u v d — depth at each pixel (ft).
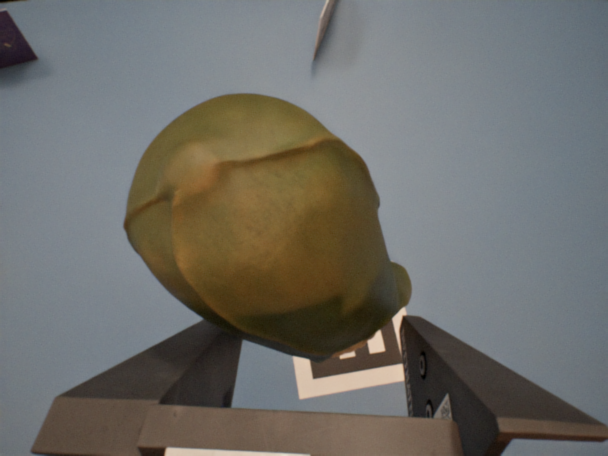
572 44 1.613
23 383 1.143
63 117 1.420
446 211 1.361
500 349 1.223
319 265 0.336
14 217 1.297
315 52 1.512
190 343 0.415
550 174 1.422
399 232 1.331
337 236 0.340
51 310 1.209
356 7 1.633
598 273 1.312
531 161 1.436
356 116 1.468
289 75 1.514
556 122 1.492
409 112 1.482
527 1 1.677
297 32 1.581
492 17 1.642
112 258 1.266
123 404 0.281
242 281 0.317
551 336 1.241
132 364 0.351
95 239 1.284
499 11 1.654
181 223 0.306
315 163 0.324
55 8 1.571
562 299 1.280
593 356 1.227
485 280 1.290
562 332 1.246
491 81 1.541
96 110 1.434
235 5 1.612
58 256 1.262
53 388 1.142
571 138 1.472
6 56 1.447
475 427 0.312
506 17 1.645
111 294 1.231
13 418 1.114
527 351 1.224
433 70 1.547
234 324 0.344
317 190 0.320
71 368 1.160
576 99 1.528
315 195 0.318
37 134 1.395
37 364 1.160
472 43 1.596
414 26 1.613
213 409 0.263
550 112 1.505
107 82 1.473
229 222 0.304
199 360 0.376
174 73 1.497
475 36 1.608
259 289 0.323
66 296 1.224
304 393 1.161
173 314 1.219
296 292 0.336
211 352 0.419
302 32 1.582
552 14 1.659
